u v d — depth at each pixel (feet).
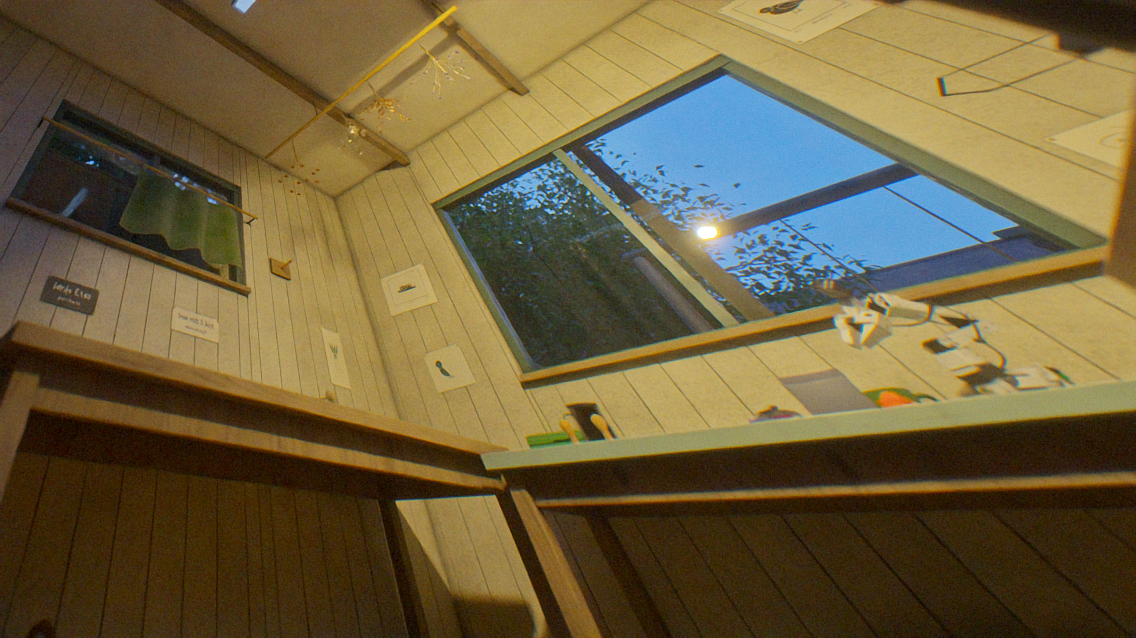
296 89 6.996
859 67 4.131
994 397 2.159
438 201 7.347
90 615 2.858
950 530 2.822
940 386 3.076
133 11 6.396
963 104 3.562
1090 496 2.465
